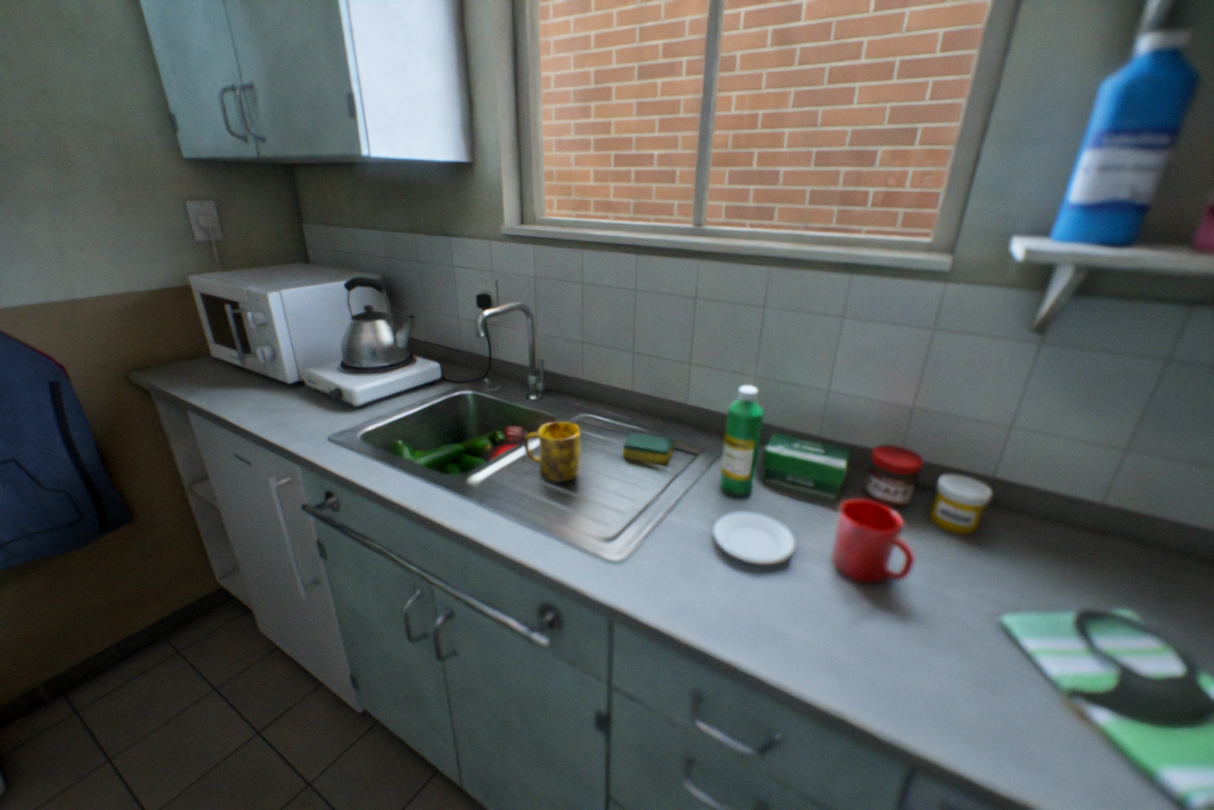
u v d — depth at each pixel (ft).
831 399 3.427
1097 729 1.813
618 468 3.447
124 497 5.156
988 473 3.079
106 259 4.660
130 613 5.416
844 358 3.300
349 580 3.888
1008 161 2.605
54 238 4.361
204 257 5.274
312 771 4.457
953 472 3.154
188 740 4.685
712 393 3.879
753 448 3.014
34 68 4.067
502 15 3.934
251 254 5.625
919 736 1.779
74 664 5.114
